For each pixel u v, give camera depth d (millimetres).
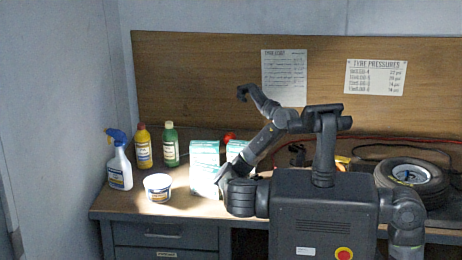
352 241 1511
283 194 1498
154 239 2286
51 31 1938
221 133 2749
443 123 2646
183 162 2510
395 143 2645
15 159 1708
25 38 1766
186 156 2556
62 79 2035
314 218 1494
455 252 2852
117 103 2638
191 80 2697
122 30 2650
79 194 2239
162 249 2306
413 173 2288
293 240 1532
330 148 1470
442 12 2445
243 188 1575
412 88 2587
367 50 2531
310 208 1483
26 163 1804
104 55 2444
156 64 2681
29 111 1806
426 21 2469
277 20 2540
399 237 1553
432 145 2626
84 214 2303
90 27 2278
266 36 2555
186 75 2688
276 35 2548
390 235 1575
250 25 2565
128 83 2770
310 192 1506
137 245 2310
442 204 2171
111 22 2519
